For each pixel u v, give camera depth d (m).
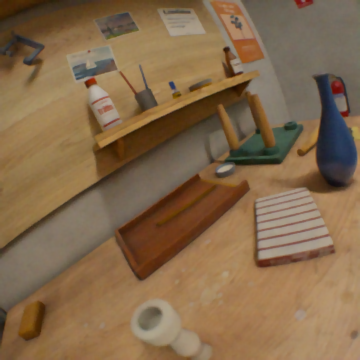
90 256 0.500
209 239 0.370
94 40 0.464
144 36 0.552
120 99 0.535
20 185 0.397
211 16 0.712
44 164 0.432
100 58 0.484
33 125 0.406
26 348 0.208
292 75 1.828
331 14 1.016
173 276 0.317
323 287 0.171
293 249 0.234
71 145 0.470
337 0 0.853
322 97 0.261
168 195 0.593
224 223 0.395
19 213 0.396
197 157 0.732
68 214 0.491
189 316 0.229
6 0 0.225
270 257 0.244
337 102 1.463
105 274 0.396
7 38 0.308
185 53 0.649
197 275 0.297
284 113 1.115
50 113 0.429
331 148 0.275
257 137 0.721
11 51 0.301
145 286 0.319
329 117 0.264
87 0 0.433
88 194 0.522
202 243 0.368
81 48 0.448
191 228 0.381
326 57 1.379
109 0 0.460
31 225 0.415
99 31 0.466
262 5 1.497
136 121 0.454
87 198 0.521
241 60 0.854
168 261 0.361
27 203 0.409
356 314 0.112
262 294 0.213
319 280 0.183
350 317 0.115
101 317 0.275
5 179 0.371
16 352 0.192
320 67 1.503
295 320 0.156
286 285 0.206
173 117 0.641
